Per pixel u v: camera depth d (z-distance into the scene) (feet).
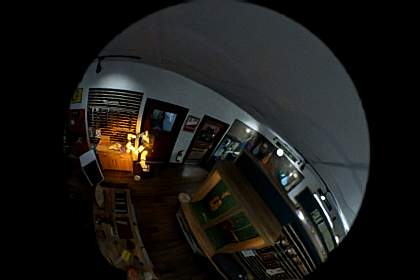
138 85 4.093
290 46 0.177
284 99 1.027
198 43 0.619
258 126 14.802
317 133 0.918
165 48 0.860
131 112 4.822
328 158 1.029
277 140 14.894
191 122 8.803
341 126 0.291
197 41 0.571
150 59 1.832
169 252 3.701
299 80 0.434
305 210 2.090
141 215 4.885
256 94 1.776
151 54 1.236
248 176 4.126
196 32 0.380
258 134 16.451
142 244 2.927
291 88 0.648
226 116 10.364
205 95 7.523
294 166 12.216
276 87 0.884
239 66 0.933
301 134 1.754
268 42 0.261
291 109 1.107
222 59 0.923
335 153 0.650
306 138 1.625
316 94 0.383
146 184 7.287
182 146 10.300
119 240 1.351
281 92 0.908
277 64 0.456
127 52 0.744
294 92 0.667
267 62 0.519
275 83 0.807
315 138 1.122
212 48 0.669
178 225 6.083
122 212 2.632
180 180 10.112
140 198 5.915
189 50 0.884
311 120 0.826
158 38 0.454
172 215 6.552
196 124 9.243
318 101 0.426
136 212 4.777
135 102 4.767
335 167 0.850
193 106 7.773
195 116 8.594
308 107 0.664
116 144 5.323
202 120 9.202
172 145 9.418
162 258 2.967
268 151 16.058
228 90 3.402
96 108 2.393
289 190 11.982
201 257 3.623
